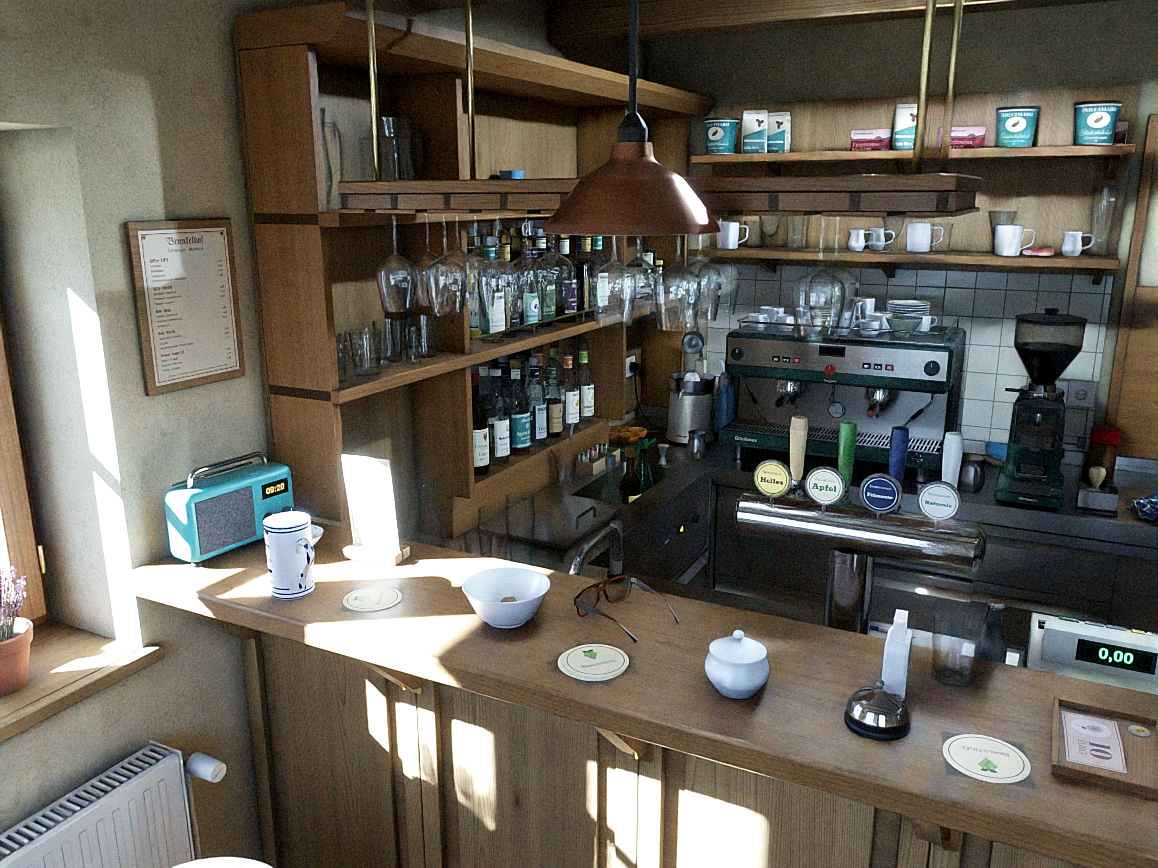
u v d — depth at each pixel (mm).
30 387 1830
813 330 3113
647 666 1420
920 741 1223
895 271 3377
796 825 1527
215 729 2049
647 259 3495
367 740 1965
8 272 1780
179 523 1773
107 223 1682
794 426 1711
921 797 1122
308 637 1570
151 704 1888
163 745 1842
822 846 1513
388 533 1822
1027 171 3104
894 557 1528
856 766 1171
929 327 3091
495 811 1838
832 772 1171
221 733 2067
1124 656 1478
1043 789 1124
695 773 1597
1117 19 2915
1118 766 1158
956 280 3288
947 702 1316
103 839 1685
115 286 1710
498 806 1831
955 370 3035
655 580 2286
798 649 1471
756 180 1355
